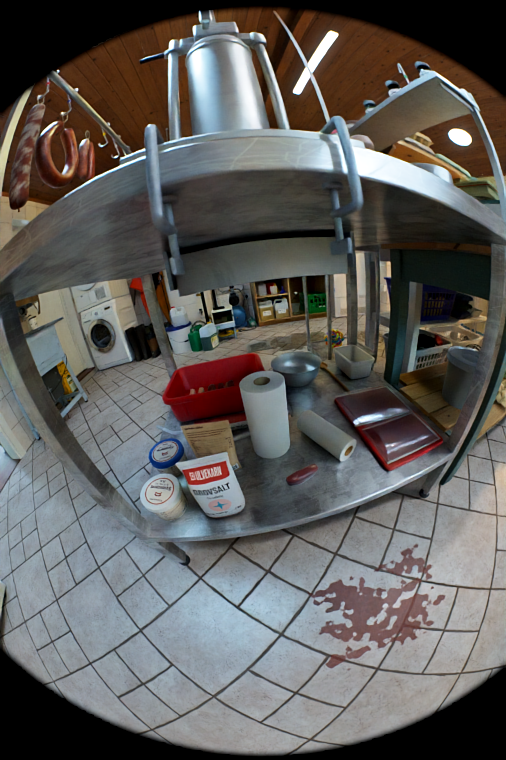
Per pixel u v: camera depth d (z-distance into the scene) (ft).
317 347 4.939
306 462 1.834
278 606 1.262
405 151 1.221
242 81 0.268
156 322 2.731
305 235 1.622
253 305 10.121
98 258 0.793
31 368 0.633
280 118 0.492
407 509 1.873
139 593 1.297
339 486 1.549
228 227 1.020
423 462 1.515
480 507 1.427
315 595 1.313
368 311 4.397
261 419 1.702
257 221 0.978
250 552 1.832
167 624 1.028
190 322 7.754
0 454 3.116
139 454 3.338
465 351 2.164
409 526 1.681
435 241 1.290
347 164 0.353
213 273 1.486
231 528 1.355
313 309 9.375
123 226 0.537
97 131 1.996
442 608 0.696
